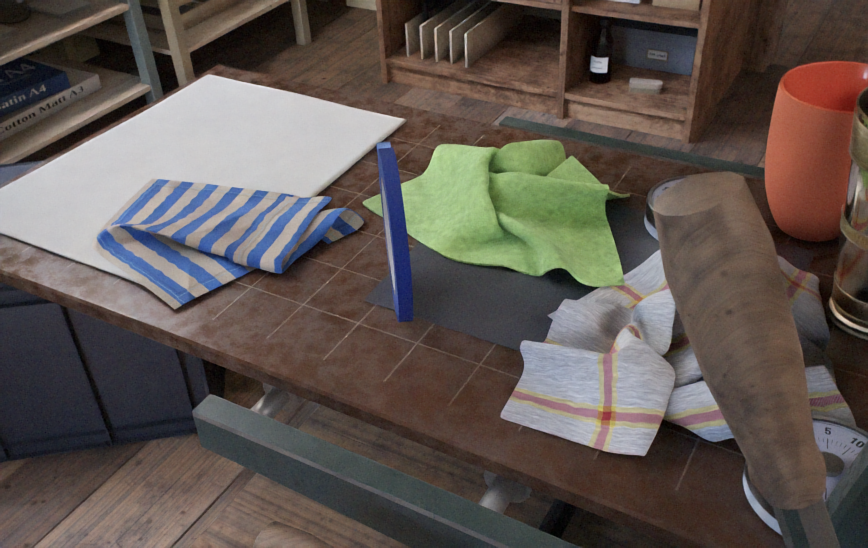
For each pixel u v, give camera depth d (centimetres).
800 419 27.6
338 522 71.0
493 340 63.1
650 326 59.8
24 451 173.0
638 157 83.2
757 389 26.8
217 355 63.9
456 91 293.0
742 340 26.1
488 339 63.2
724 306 25.7
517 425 56.7
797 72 68.6
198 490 165.2
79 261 73.1
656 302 58.9
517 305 66.1
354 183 81.7
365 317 66.1
